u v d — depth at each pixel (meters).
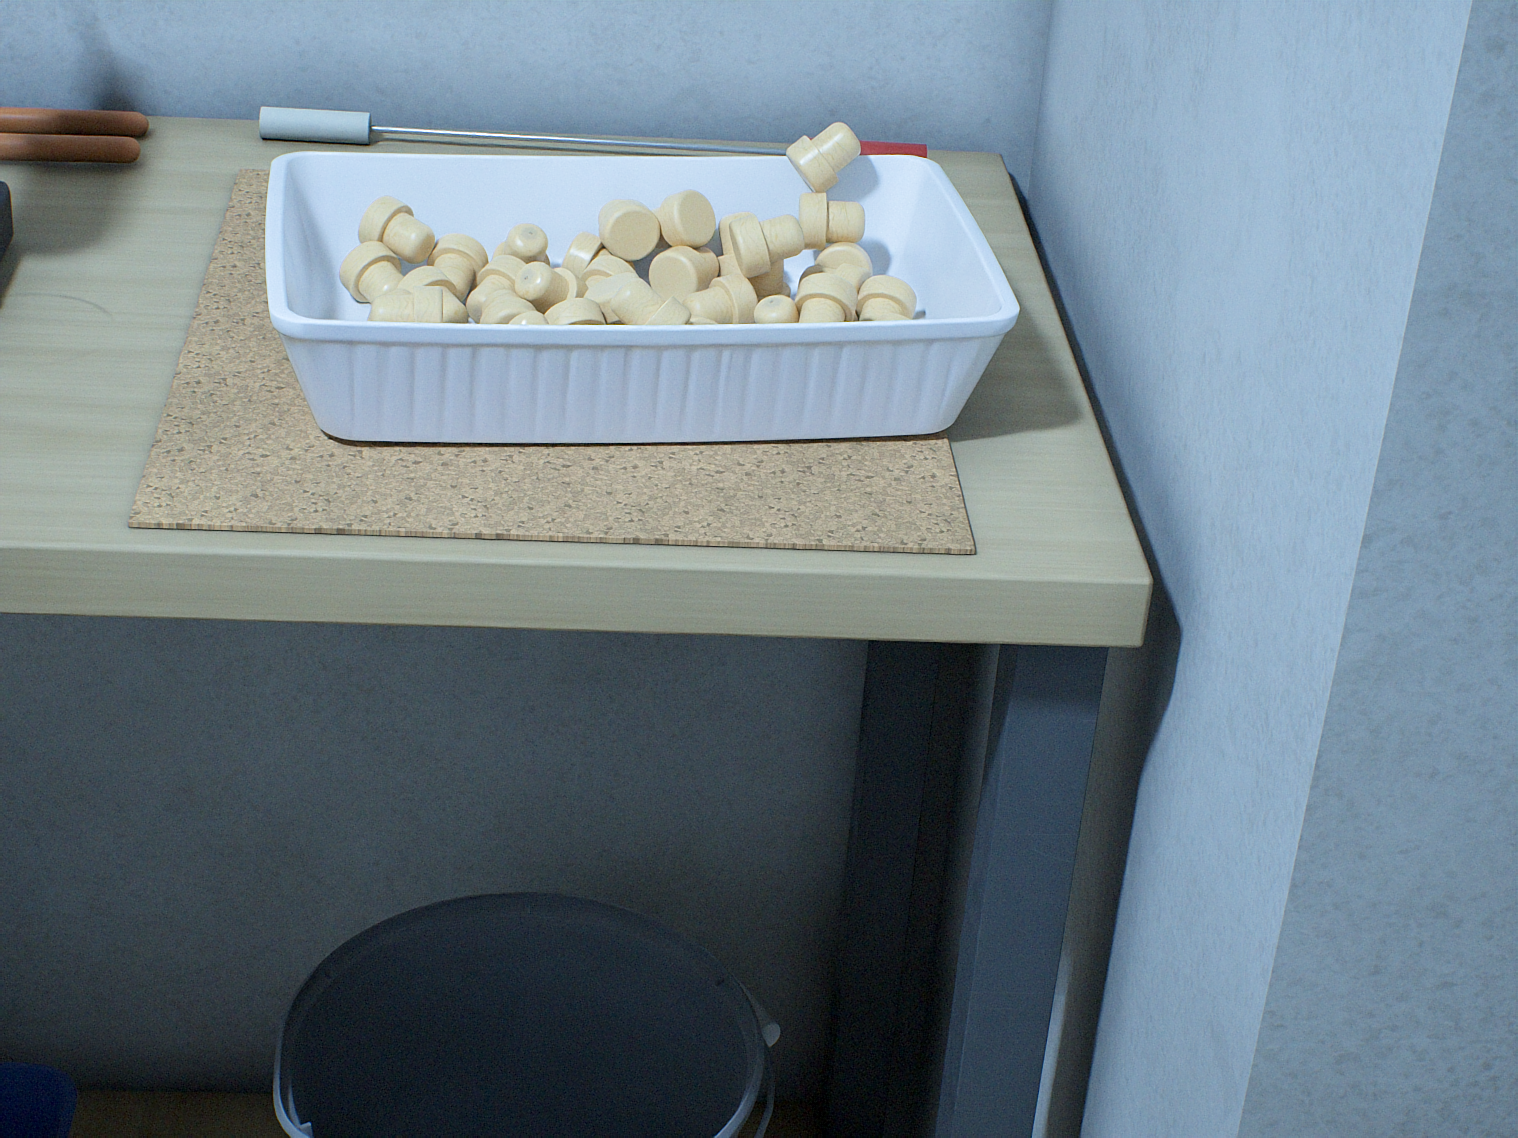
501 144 1.483
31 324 1.244
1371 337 0.886
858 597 1.102
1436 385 0.862
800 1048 1.872
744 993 1.567
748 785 1.755
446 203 1.281
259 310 1.266
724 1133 1.462
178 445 1.143
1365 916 0.972
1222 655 1.070
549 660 1.698
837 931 1.821
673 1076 1.641
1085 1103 1.308
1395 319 0.861
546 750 1.733
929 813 1.774
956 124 1.529
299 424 1.167
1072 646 1.143
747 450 1.174
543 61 1.497
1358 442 0.897
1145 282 1.232
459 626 1.099
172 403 1.177
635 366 1.138
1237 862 1.036
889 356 1.154
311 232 1.265
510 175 1.284
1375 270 0.884
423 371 1.125
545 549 1.093
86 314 1.257
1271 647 0.997
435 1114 1.678
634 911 1.627
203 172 1.419
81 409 1.173
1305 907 0.968
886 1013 1.780
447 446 1.159
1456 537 0.892
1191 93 1.153
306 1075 1.548
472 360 1.124
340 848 1.764
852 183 1.311
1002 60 1.510
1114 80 1.316
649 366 1.138
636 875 1.788
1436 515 0.887
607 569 1.089
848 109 1.521
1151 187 1.226
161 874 1.767
